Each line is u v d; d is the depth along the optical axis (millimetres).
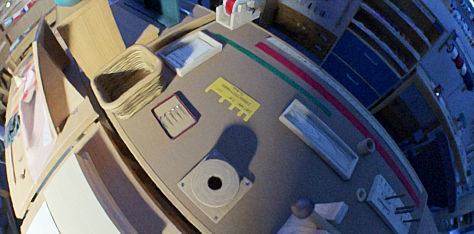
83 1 261
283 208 328
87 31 307
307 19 1631
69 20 235
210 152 365
